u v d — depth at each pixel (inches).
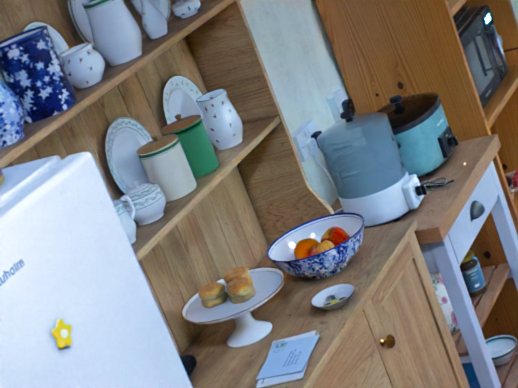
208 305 120.14
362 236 128.43
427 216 140.18
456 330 149.40
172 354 83.02
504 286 170.56
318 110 161.00
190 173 120.23
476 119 161.95
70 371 73.98
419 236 137.66
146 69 127.96
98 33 115.37
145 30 122.33
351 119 141.92
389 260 127.52
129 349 79.17
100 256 78.33
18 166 81.79
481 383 145.00
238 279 119.89
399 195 141.45
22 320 71.23
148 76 128.05
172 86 130.47
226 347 121.95
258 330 121.22
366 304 122.39
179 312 125.36
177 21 127.82
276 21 155.50
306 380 109.06
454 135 164.11
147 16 121.78
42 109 104.19
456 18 172.08
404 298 130.90
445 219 138.23
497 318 173.08
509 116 186.40
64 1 118.29
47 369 72.30
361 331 120.46
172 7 127.69
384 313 126.20
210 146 124.14
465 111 162.09
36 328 72.11
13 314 70.68
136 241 112.03
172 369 82.72
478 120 161.90
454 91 161.53
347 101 163.63
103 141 119.63
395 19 160.59
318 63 163.38
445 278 141.04
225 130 128.97
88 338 75.93
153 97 128.15
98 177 79.57
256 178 139.59
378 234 134.88
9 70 103.51
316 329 118.12
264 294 118.91
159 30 122.04
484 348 143.79
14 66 103.18
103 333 77.24
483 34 172.31
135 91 125.61
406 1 158.98
